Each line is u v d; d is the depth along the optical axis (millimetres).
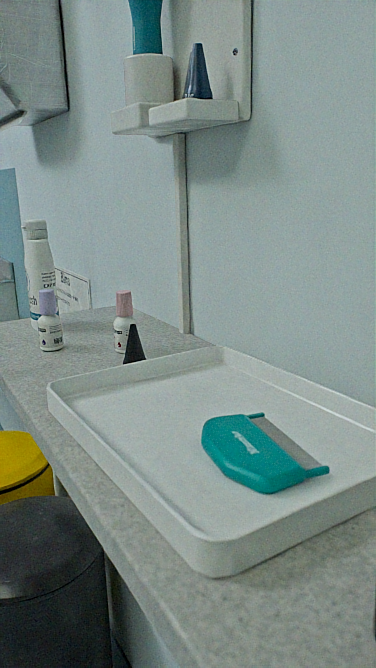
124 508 315
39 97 899
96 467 361
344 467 346
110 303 915
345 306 439
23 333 693
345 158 415
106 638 1047
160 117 517
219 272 598
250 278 548
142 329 697
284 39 452
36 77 889
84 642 969
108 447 342
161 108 512
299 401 449
